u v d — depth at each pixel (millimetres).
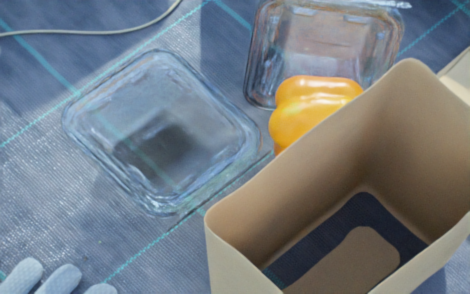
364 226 803
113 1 887
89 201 809
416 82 618
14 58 862
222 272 618
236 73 859
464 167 649
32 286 773
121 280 782
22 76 855
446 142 643
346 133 638
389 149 727
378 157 752
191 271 785
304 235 798
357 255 792
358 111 613
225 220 598
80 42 870
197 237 797
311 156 626
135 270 785
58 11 882
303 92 768
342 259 790
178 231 799
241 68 861
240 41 872
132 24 878
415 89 626
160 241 795
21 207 806
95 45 869
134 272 785
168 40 871
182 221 803
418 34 877
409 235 800
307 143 595
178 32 875
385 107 661
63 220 802
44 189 813
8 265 786
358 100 593
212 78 856
